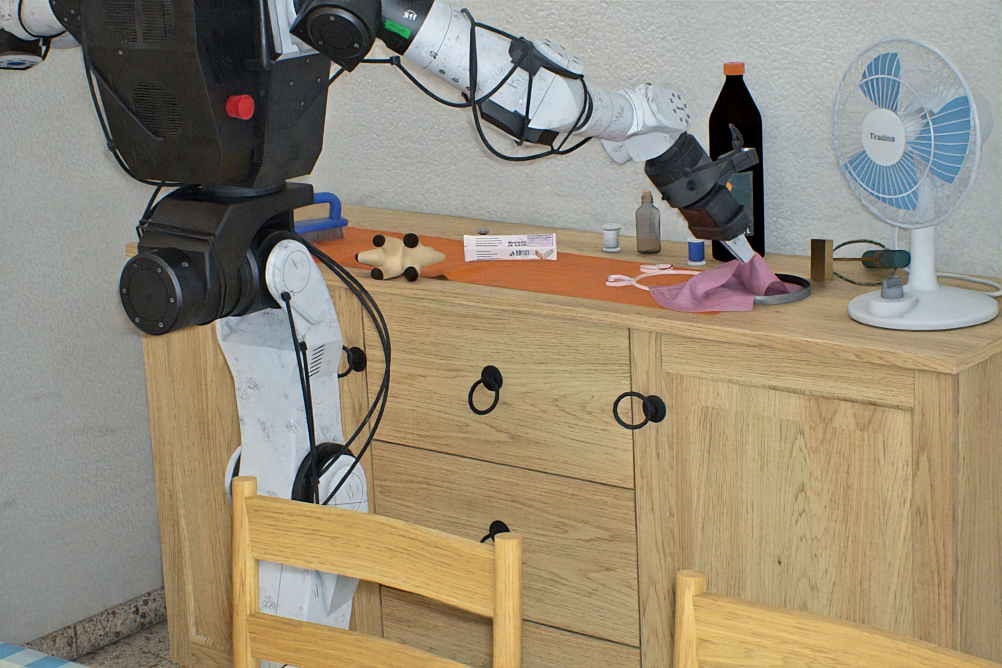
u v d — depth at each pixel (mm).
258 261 3244
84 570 4508
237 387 3394
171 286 3124
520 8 3993
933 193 3296
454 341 3670
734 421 3369
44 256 4337
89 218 4412
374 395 3805
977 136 3156
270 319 3396
